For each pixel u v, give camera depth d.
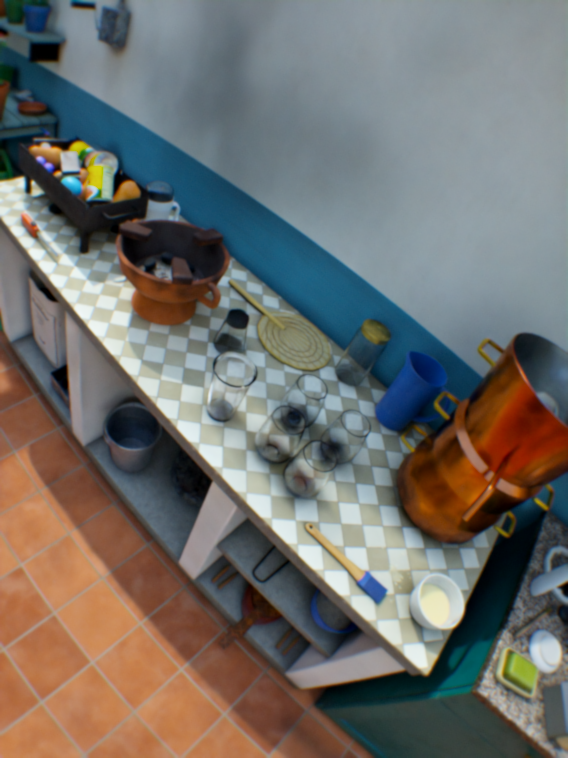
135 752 0.984
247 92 1.043
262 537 1.167
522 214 0.764
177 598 1.345
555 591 0.797
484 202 0.804
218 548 1.128
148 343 0.997
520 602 0.766
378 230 0.995
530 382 0.817
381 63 0.797
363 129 0.899
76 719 0.991
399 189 0.914
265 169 1.125
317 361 1.144
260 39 0.941
